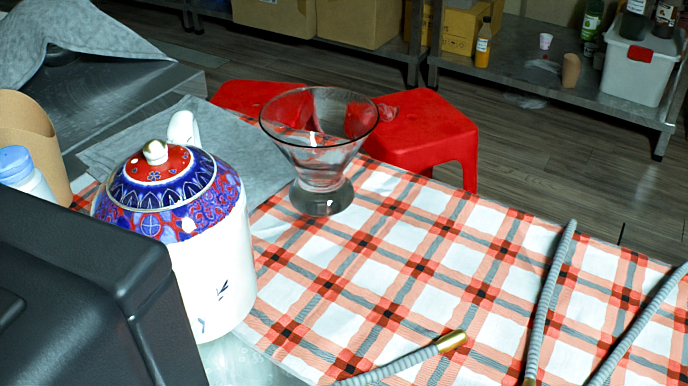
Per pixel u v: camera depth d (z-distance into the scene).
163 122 0.657
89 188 0.560
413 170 1.275
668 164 1.963
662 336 0.400
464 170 1.347
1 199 0.230
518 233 0.500
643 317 0.405
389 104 1.407
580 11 2.682
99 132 0.656
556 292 0.442
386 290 0.448
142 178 0.343
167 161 0.355
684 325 0.407
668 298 0.431
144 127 0.651
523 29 2.570
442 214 0.524
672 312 0.419
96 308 0.180
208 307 0.377
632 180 1.884
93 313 0.179
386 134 1.293
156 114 0.679
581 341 0.401
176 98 0.716
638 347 0.393
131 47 0.784
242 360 0.396
